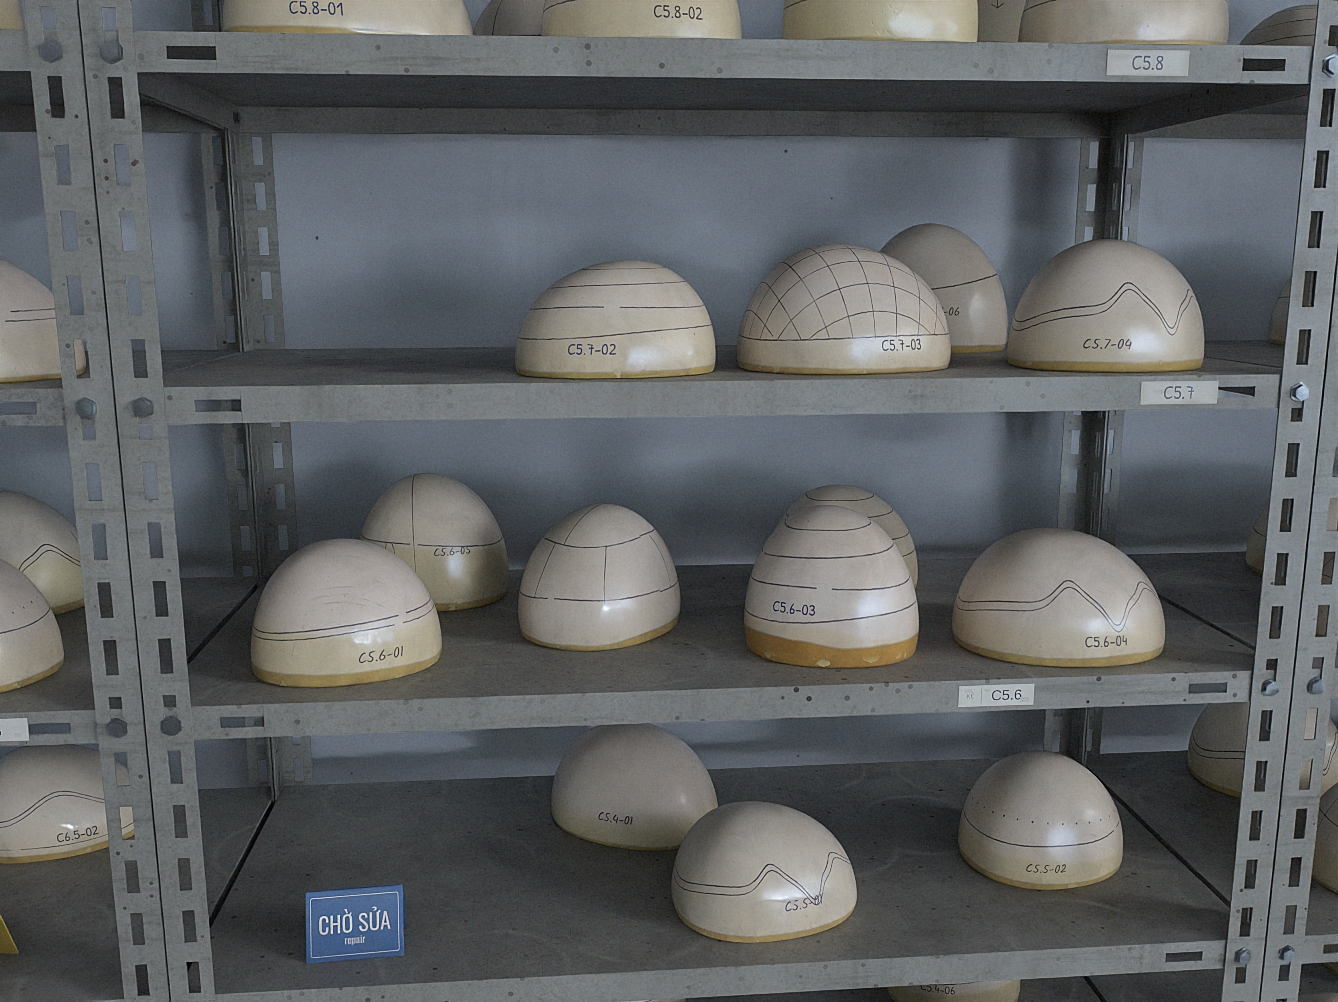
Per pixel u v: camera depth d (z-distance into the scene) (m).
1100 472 1.490
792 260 1.092
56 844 1.320
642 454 1.578
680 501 1.595
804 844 1.184
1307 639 1.103
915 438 1.606
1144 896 1.240
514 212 1.504
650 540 1.217
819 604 1.107
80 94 0.922
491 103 1.332
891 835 1.374
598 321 1.022
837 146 1.523
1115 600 1.115
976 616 1.149
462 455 1.557
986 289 1.306
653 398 1.009
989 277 1.313
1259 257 1.599
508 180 1.496
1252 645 1.181
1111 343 1.064
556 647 1.172
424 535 1.293
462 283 1.515
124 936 1.058
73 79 0.920
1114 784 1.506
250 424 1.384
